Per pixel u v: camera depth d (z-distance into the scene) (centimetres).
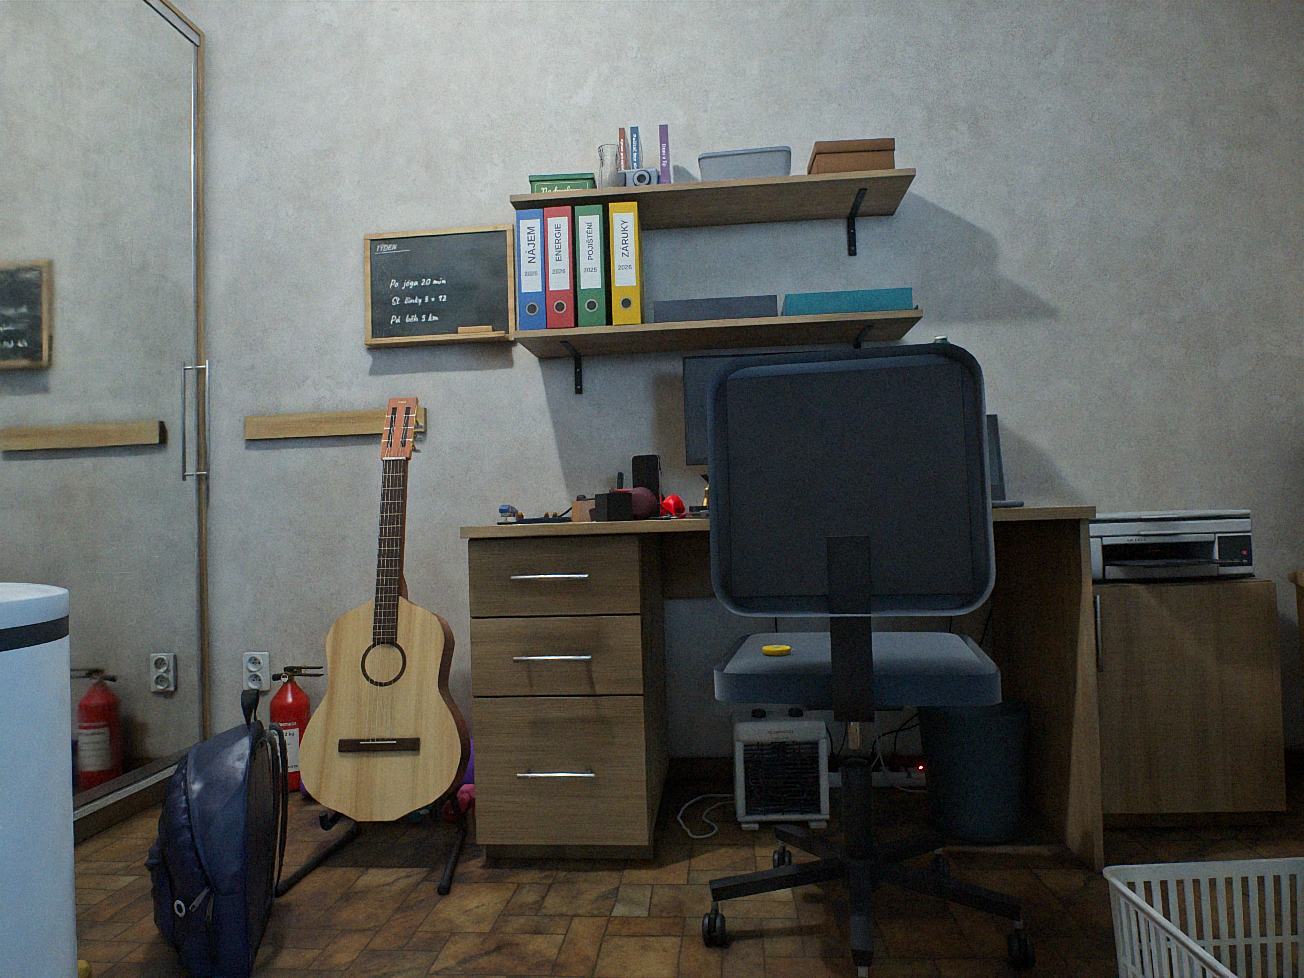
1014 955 131.8
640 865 179.0
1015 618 209.3
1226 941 117.4
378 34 253.9
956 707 206.5
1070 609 174.9
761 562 128.0
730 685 134.5
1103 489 229.9
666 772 225.6
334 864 183.9
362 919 157.6
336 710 185.5
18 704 81.7
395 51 253.2
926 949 140.1
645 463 194.4
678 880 170.9
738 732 198.9
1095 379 231.1
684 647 239.1
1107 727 183.4
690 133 243.9
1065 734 179.5
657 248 243.7
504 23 250.3
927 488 123.5
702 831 197.2
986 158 235.8
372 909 161.7
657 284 243.3
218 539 253.2
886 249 237.6
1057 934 143.0
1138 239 231.2
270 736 150.1
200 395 251.3
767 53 242.6
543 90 248.5
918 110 238.0
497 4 250.7
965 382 124.8
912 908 154.9
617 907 159.8
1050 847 179.8
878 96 239.2
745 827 196.6
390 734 182.7
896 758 225.9
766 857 180.9
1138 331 230.4
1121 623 183.9
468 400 247.4
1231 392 227.6
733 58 243.5
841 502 126.1
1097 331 231.4
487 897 165.7
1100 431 230.5
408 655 188.3
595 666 177.9
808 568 126.3
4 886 79.1
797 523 127.4
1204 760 181.2
